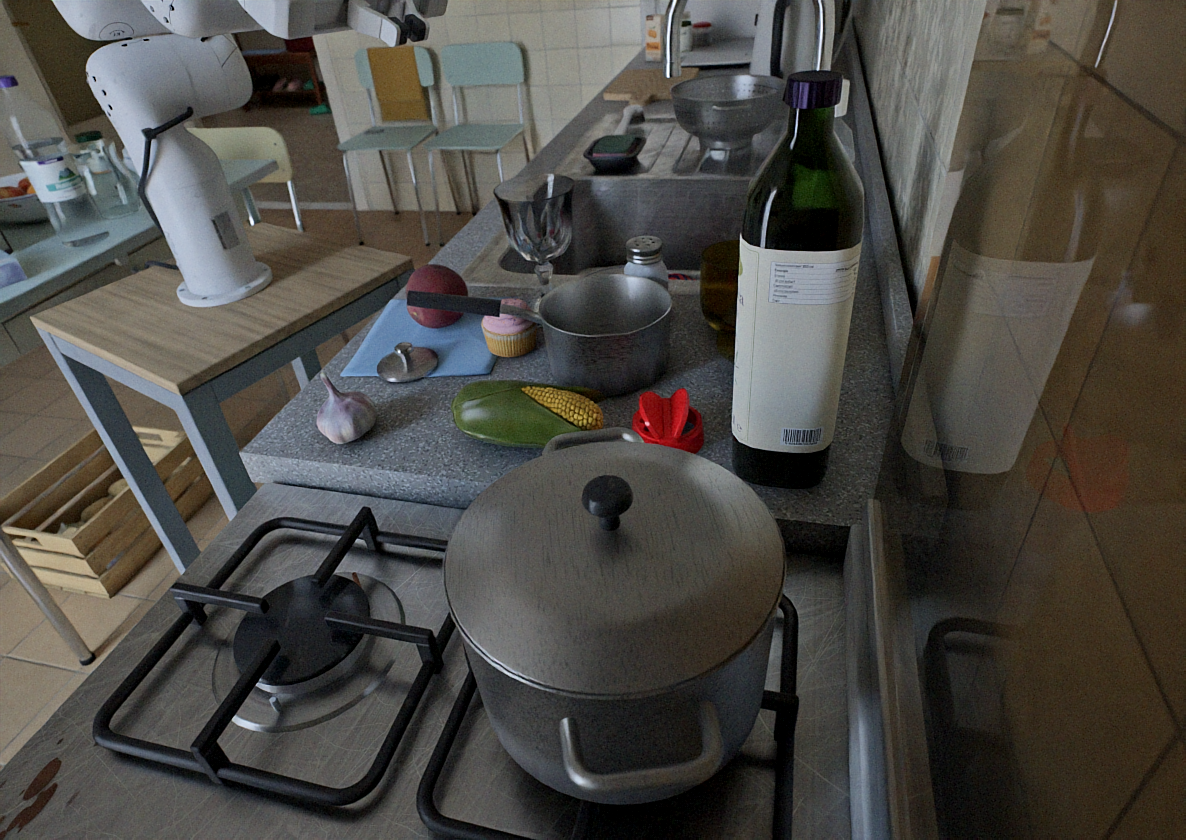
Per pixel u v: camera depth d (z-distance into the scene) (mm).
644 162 1351
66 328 953
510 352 799
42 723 1479
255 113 6184
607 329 818
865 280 886
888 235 892
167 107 856
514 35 3194
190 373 829
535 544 381
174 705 510
